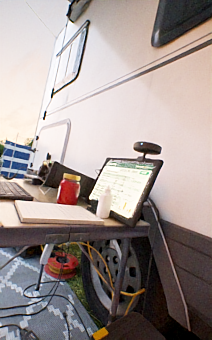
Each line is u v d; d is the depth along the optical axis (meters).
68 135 1.586
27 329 0.866
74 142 1.481
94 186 0.716
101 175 0.716
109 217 0.551
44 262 1.078
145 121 0.894
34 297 1.060
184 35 0.802
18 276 1.223
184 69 0.769
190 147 0.685
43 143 2.104
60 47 2.282
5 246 0.305
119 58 1.178
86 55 1.604
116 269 0.960
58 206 0.504
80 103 1.525
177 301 0.595
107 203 0.522
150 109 0.882
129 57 1.093
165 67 0.854
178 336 1.019
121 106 1.070
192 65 0.742
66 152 1.570
